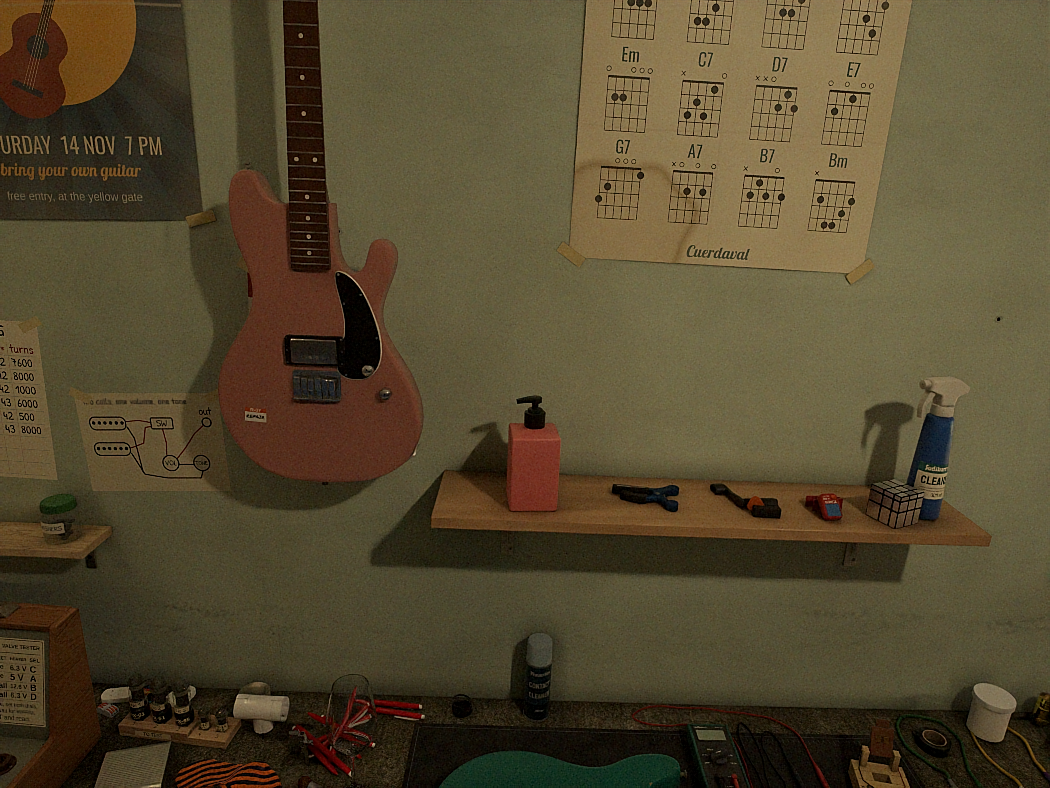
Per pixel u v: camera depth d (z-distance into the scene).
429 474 1.263
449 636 1.361
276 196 1.032
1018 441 1.249
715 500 1.180
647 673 1.387
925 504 1.127
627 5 1.044
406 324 1.184
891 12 1.046
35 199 1.121
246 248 1.016
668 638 1.364
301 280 1.029
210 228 1.137
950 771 1.257
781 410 1.230
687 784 1.207
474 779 1.139
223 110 1.086
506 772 1.151
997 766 1.265
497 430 1.239
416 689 1.396
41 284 1.162
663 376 1.212
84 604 1.339
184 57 1.061
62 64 1.064
